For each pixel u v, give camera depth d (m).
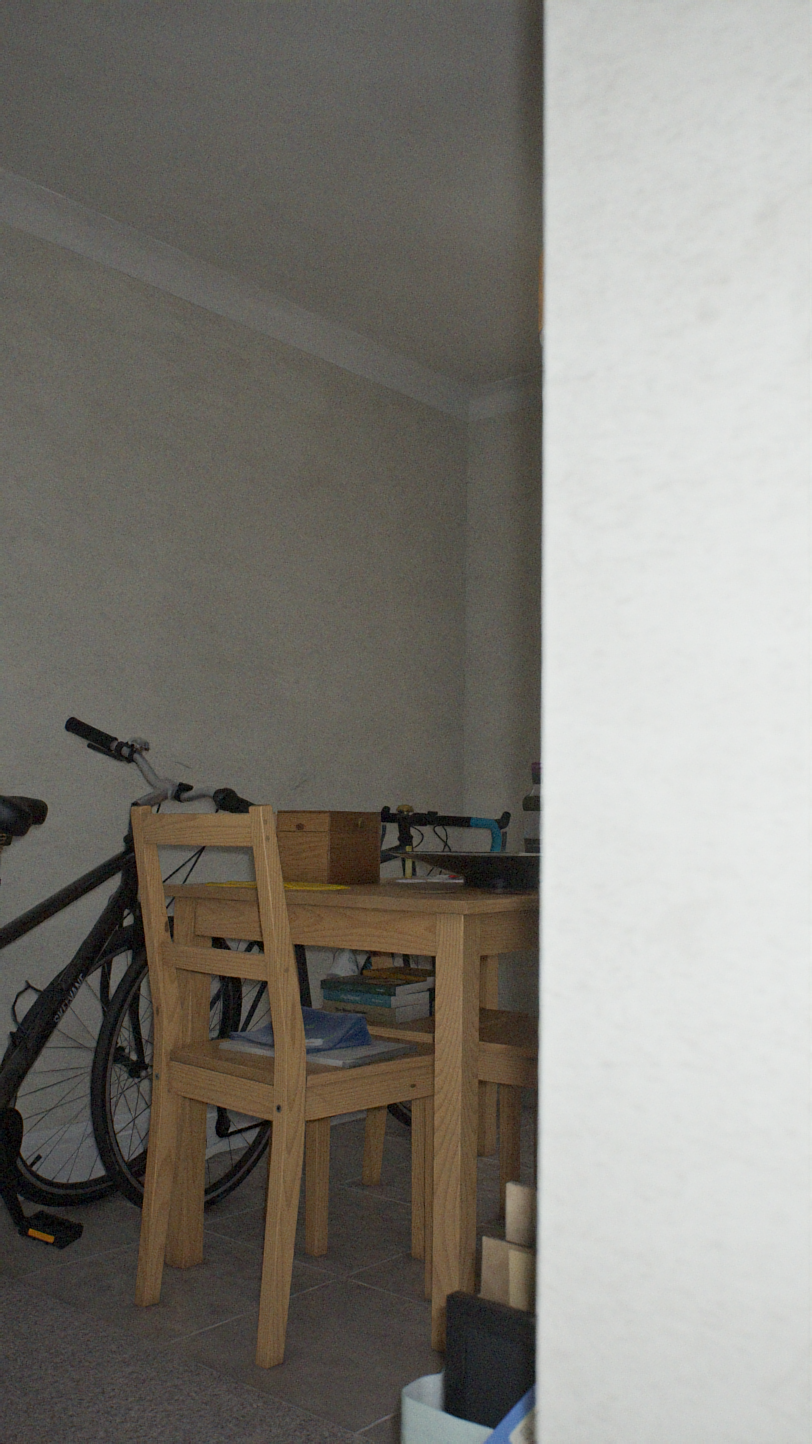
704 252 0.613
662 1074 0.592
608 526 0.638
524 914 2.203
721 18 0.619
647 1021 0.600
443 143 2.659
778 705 0.570
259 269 3.279
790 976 0.555
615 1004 0.612
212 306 3.350
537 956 3.875
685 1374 0.571
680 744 0.601
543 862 0.647
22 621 2.858
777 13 0.598
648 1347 0.584
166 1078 2.207
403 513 3.950
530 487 4.046
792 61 0.591
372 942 2.145
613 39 0.661
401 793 3.874
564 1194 0.621
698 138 0.622
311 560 3.613
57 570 2.938
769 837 0.567
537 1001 3.860
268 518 3.486
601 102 0.663
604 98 0.662
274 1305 1.922
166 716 3.171
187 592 3.245
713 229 0.611
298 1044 1.989
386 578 3.870
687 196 0.622
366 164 2.749
